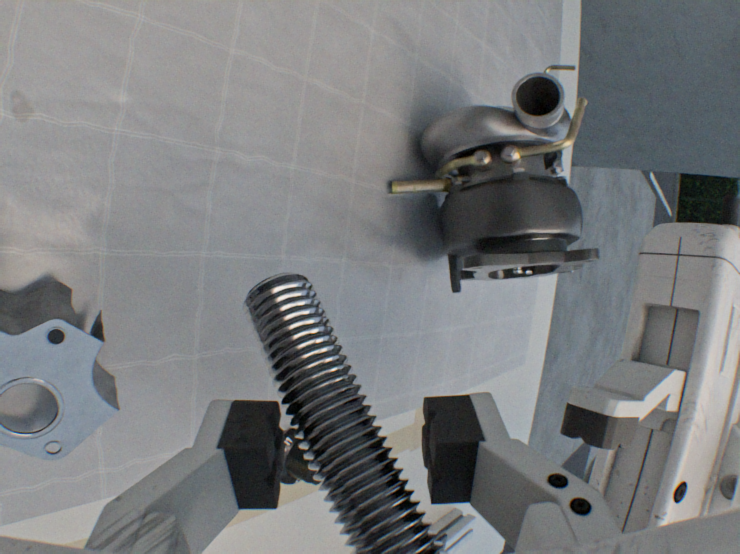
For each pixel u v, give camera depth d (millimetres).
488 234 401
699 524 53
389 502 86
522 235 394
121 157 262
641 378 139
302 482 425
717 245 144
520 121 399
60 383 218
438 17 493
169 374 307
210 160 311
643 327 166
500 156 414
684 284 151
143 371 291
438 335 580
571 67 386
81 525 260
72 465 255
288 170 365
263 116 339
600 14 1089
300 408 96
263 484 87
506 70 637
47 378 213
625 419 123
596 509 66
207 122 304
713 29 992
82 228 250
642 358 165
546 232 393
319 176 392
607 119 1901
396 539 82
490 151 428
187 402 320
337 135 401
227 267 334
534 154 401
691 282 149
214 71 301
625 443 125
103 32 238
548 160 476
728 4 870
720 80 1255
